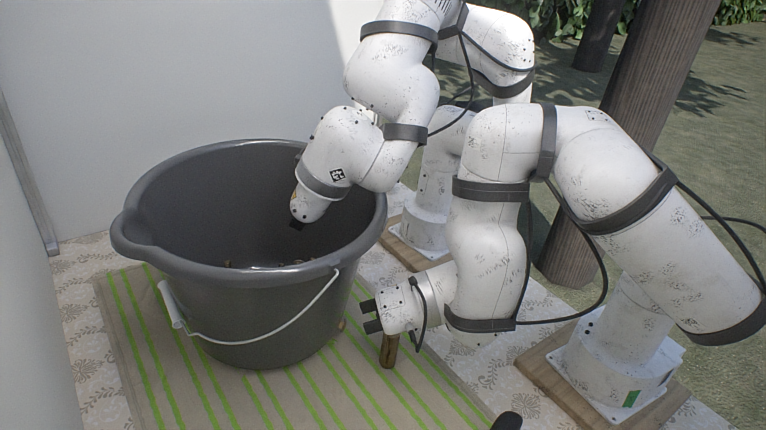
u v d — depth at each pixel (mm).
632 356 617
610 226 399
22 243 563
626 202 387
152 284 797
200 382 647
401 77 552
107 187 869
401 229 942
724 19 8666
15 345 351
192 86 867
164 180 660
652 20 1428
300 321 593
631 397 630
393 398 652
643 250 407
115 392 624
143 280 803
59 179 813
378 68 549
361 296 817
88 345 682
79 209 859
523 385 691
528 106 482
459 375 696
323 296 585
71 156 806
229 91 914
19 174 755
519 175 489
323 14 948
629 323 598
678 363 635
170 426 590
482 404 657
